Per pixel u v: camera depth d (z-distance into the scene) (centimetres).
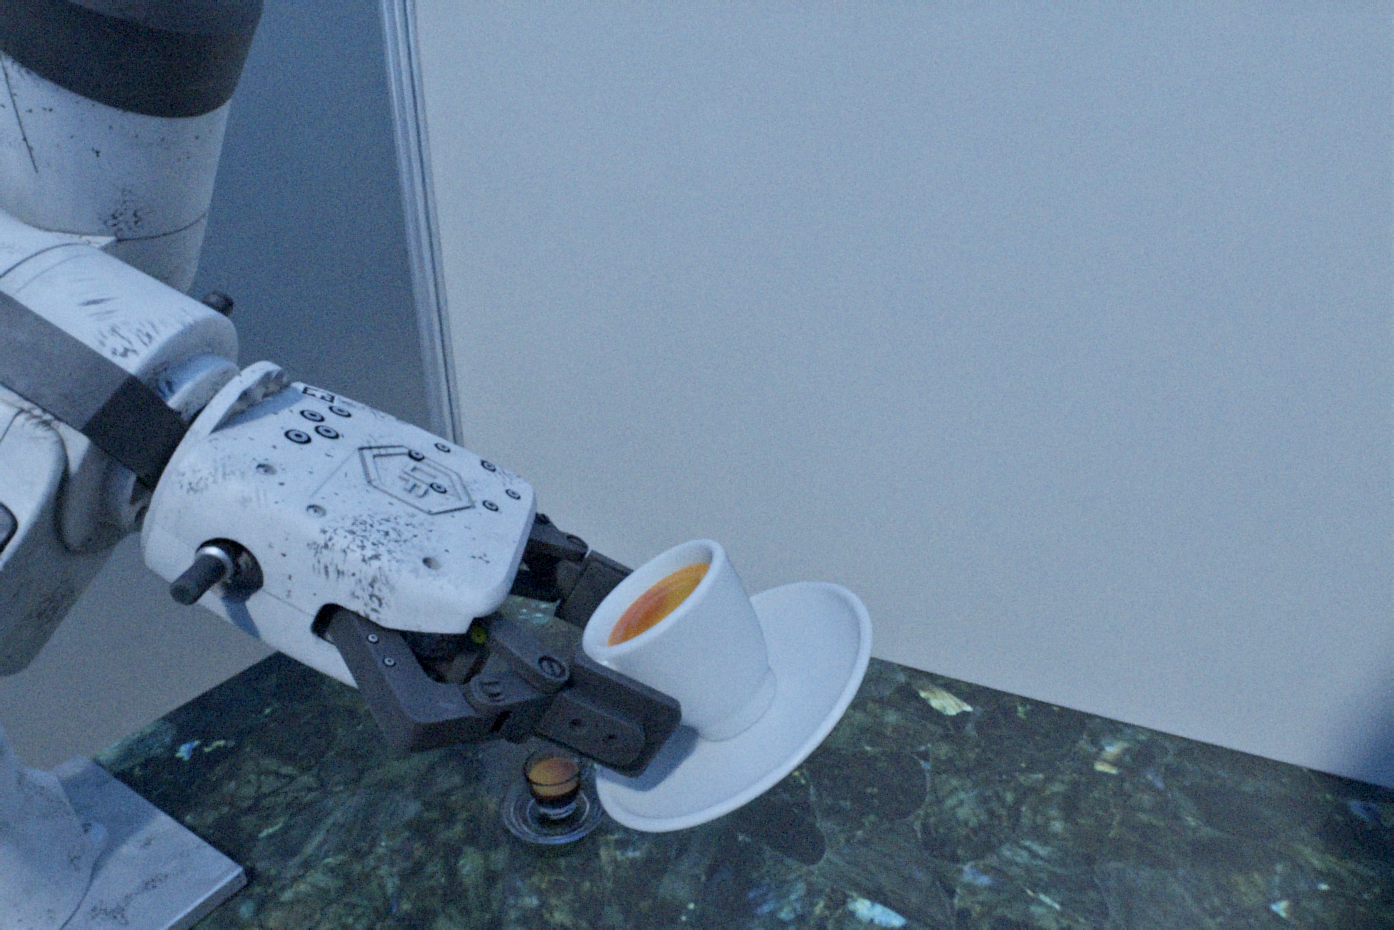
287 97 157.8
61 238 23.1
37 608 22.5
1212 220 60.2
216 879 58.8
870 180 72.2
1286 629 66.6
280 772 72.5
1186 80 58.0
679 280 85.3
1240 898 56.8
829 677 27.5
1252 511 65.2
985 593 79.5
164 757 74.3
